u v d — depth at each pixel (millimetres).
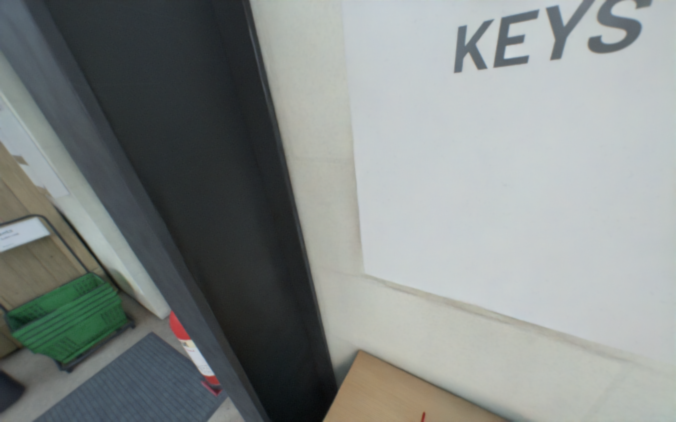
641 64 124
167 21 270
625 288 173
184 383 1387
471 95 166
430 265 250
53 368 1572
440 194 210
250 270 430
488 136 172
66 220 1952
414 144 201
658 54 120
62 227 1814
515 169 173
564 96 144
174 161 298
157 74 270
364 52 188
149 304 1810
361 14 177
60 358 1515
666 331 173
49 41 168
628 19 120
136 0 245
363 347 541
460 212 208
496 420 408
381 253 277
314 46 281
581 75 136
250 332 454
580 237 173
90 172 256
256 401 414
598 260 174
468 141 180
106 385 1426
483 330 350
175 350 1591
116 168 211
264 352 496
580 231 171
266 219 445
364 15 176
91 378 1477
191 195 322
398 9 164
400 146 208
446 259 237
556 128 152
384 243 268
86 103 188
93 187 278
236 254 399
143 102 263
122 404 1321
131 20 244
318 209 406
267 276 470
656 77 124
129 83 250
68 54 176
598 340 200
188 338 731
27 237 1508
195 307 299
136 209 236
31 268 1714
